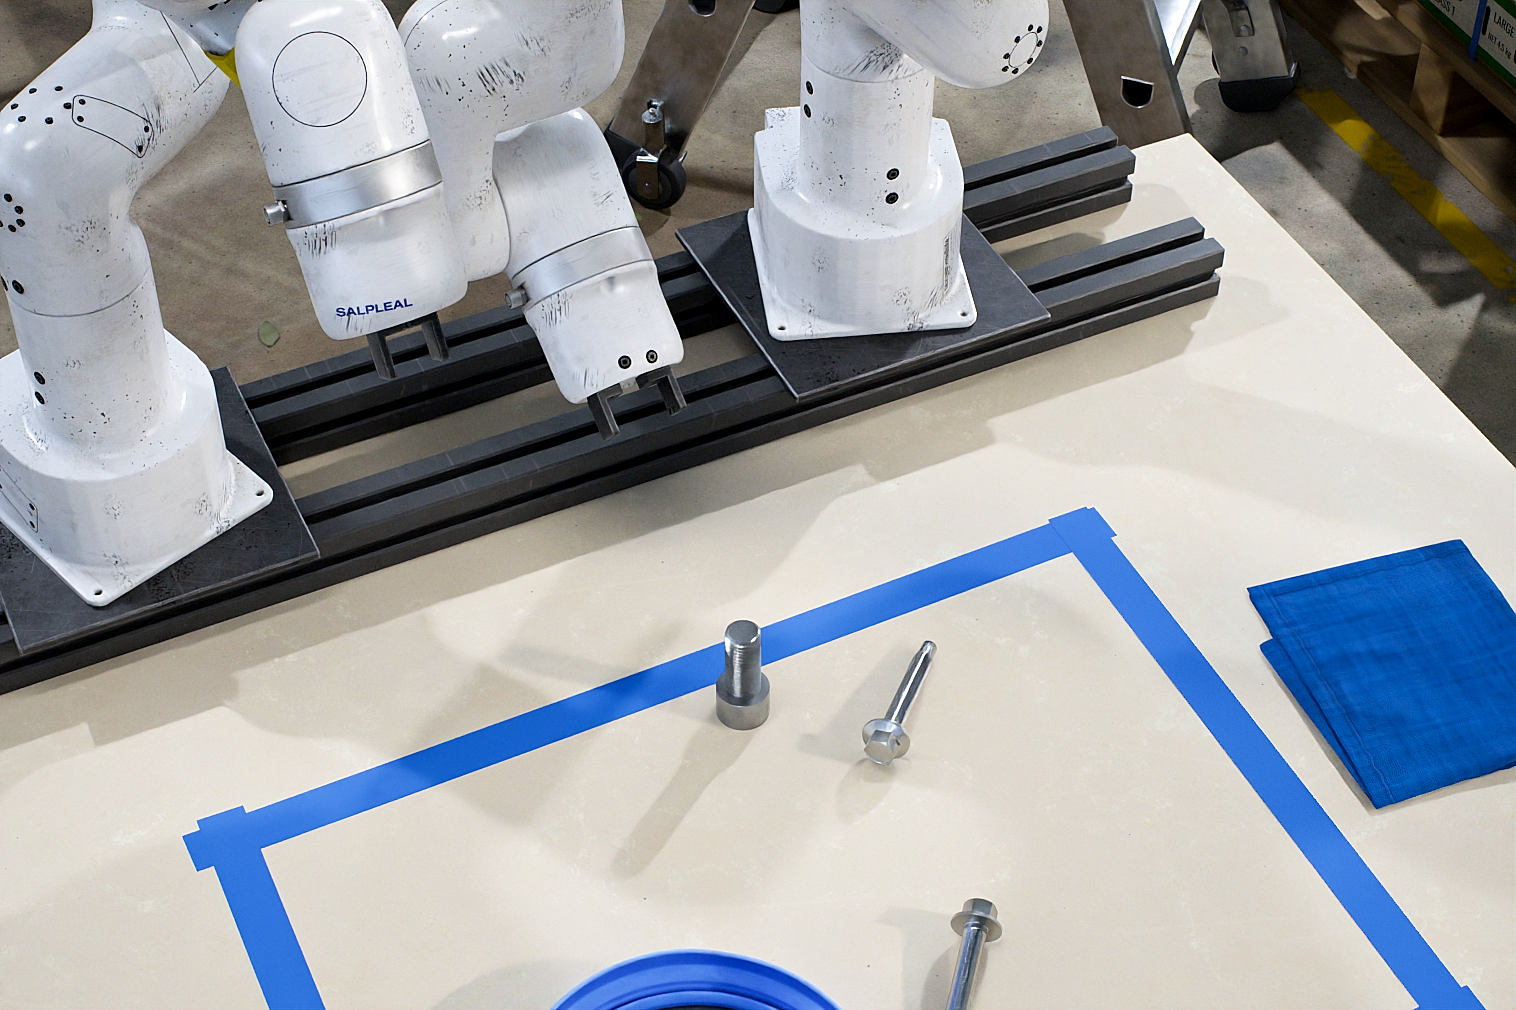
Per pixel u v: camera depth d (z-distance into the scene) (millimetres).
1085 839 1388
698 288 1651
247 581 1467
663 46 2930
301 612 1506
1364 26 3284
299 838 1389
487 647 1487
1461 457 1598
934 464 1594
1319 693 1455
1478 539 1547
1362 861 1375
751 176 3090
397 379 1590
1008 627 1497
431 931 1345
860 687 1465
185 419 1445
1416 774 1411
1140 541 1547
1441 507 1567
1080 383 1646
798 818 1399
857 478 1585
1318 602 1507
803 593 1517
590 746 1435
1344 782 1414
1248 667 1475
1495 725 1437
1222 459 1597
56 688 1464
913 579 1524
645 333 1414
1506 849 1380
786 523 1558
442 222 1211
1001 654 1483
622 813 1401
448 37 1312
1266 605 1506
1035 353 1662
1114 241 1684
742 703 1430
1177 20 2815
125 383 1400
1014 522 1558
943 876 1371
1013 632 1495
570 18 1320
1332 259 2982
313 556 1477
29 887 1364
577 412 1568
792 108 1651
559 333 1409
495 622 1501
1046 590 1518
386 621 1501
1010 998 1315
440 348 1224
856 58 1494
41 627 1435
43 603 1448
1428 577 1521
